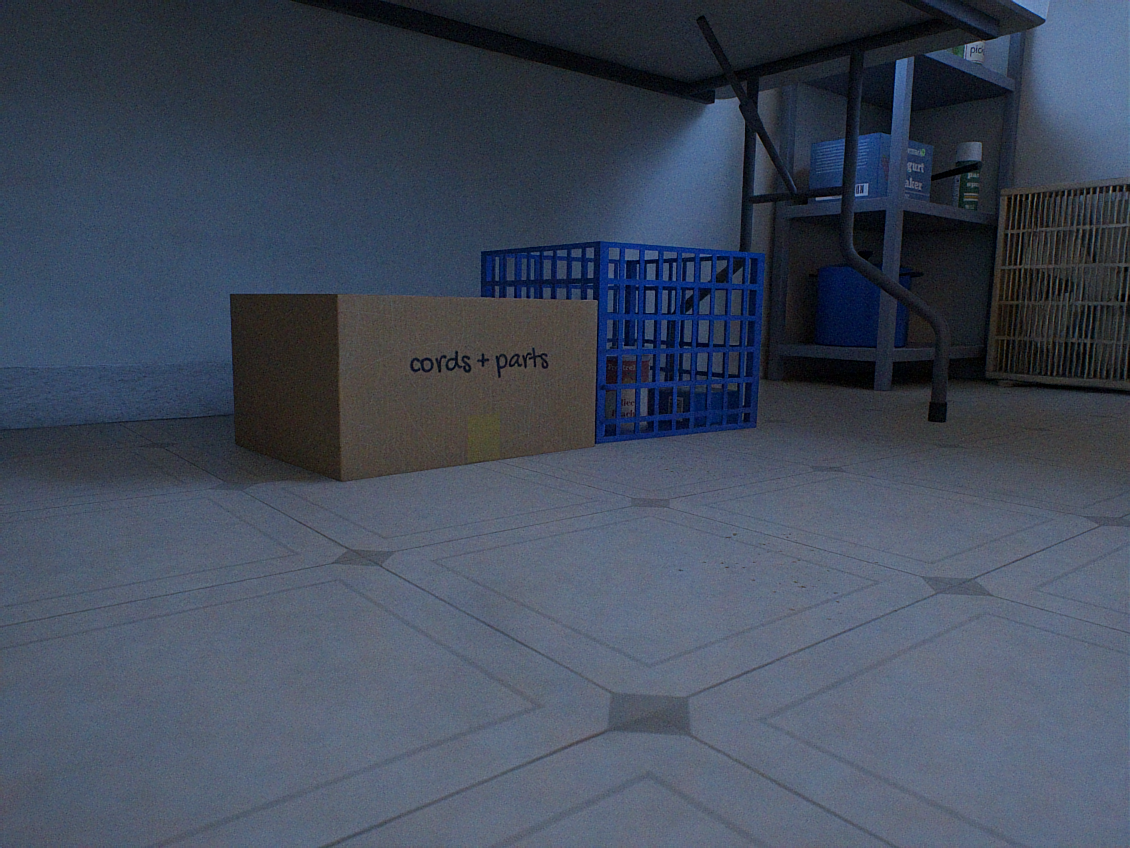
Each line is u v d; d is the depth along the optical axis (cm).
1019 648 47.9
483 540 67.9
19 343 120.2
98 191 124.3
